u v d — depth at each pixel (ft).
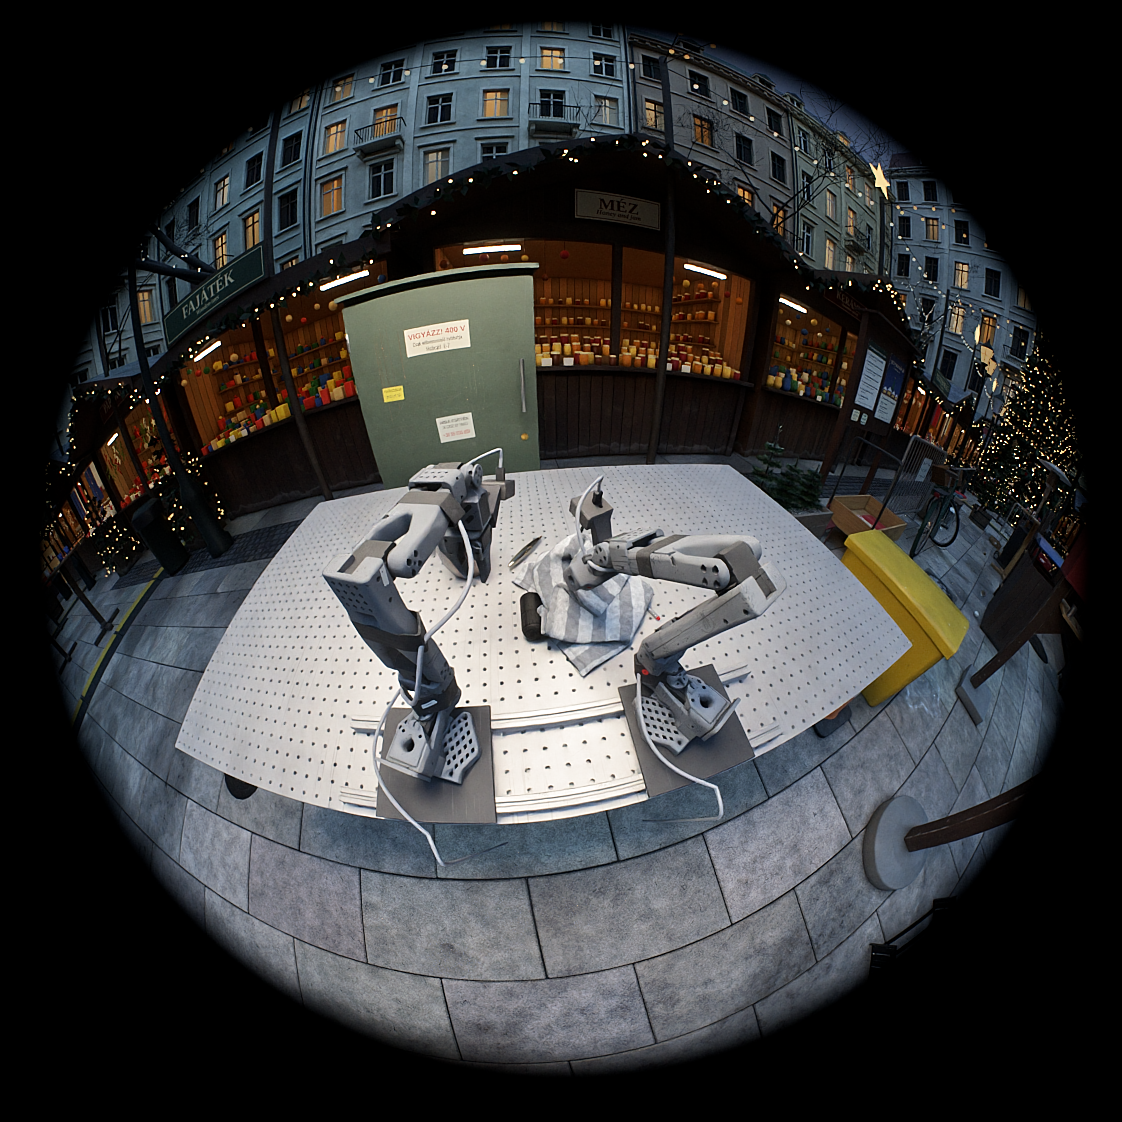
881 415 4.574
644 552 0.794
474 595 1.686
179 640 3.063
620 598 1.537
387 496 2.705
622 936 1.229
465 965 0.874
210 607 4.048
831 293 5.978
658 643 0.798
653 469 3.094
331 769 0.813
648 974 0.811
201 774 1.423
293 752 0.814
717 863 1.739
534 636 1.383
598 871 1.850
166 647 2.768
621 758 0.980
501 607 1.611
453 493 0.859
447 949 0.998
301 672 1.164
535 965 0.966
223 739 0.702
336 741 0.920
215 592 4.459
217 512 6.467
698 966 0.780
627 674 1.286
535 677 1.280
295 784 0.701
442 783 0.813
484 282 1.980
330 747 0.890
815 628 1.389
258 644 1.232
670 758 0.897
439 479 0.841
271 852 1.192
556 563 1.516
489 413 2.845
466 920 1.324
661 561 0.729
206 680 0.913
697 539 0.760
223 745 0.677
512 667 1.319
